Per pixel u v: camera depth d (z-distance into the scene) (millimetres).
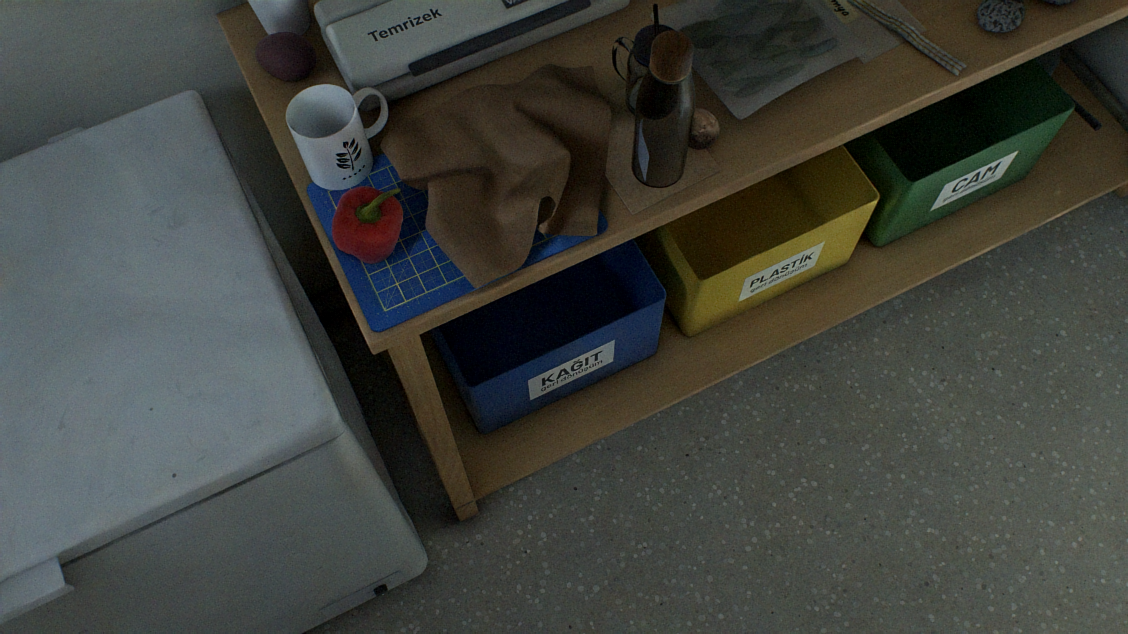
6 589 1077
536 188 1140
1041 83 1981
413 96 1284
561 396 1927
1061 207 2109
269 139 1628
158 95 1446
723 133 1254
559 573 1902
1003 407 2030
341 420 1157
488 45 1235
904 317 2117
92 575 1185
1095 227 2203
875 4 1338
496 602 1880
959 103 2219
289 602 1629
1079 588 1878
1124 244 2184
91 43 1321
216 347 1172
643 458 1994
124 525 1105
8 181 1273
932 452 1992
